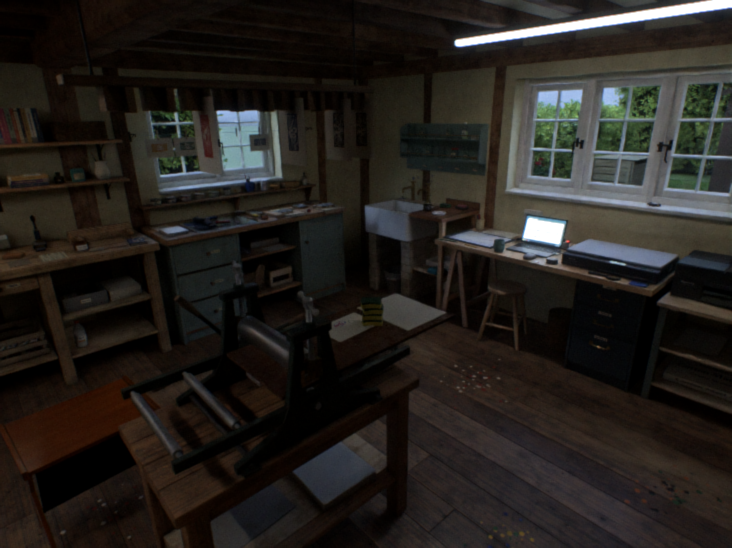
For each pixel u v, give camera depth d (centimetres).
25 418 190.4
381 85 465.3
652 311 287.8
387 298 223.9
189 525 129.1
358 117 167.3
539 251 332.0
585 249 305.5
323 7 225.5
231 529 172.5
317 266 434.8
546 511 206.3
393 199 491.2
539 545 190.2
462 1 233.3
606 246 311.6
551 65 336.5
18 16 242.7
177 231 344.3
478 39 279.2
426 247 436.2
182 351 352.2
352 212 527.0
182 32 298.6
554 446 246.3
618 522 200.2
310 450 151.4
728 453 239.4
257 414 164.3
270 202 450.3
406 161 464.5
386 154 483.1
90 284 343.3
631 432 256.1
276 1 208.5
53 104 314.9
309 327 141.0
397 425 188.0
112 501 215.3
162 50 353.5
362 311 197.0
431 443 249.8
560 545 190.0
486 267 421.2
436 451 243.9
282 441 145.3
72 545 193.5
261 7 208.7
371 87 163.6
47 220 329.0
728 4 192.2
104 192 349.5
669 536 193.4
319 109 151.8
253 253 399.4
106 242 326.5
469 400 286.7
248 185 419.2
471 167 406.7
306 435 152.1
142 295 336.1
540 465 233.1
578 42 318.5
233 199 422.9
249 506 182.5
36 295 326.8
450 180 429.2
